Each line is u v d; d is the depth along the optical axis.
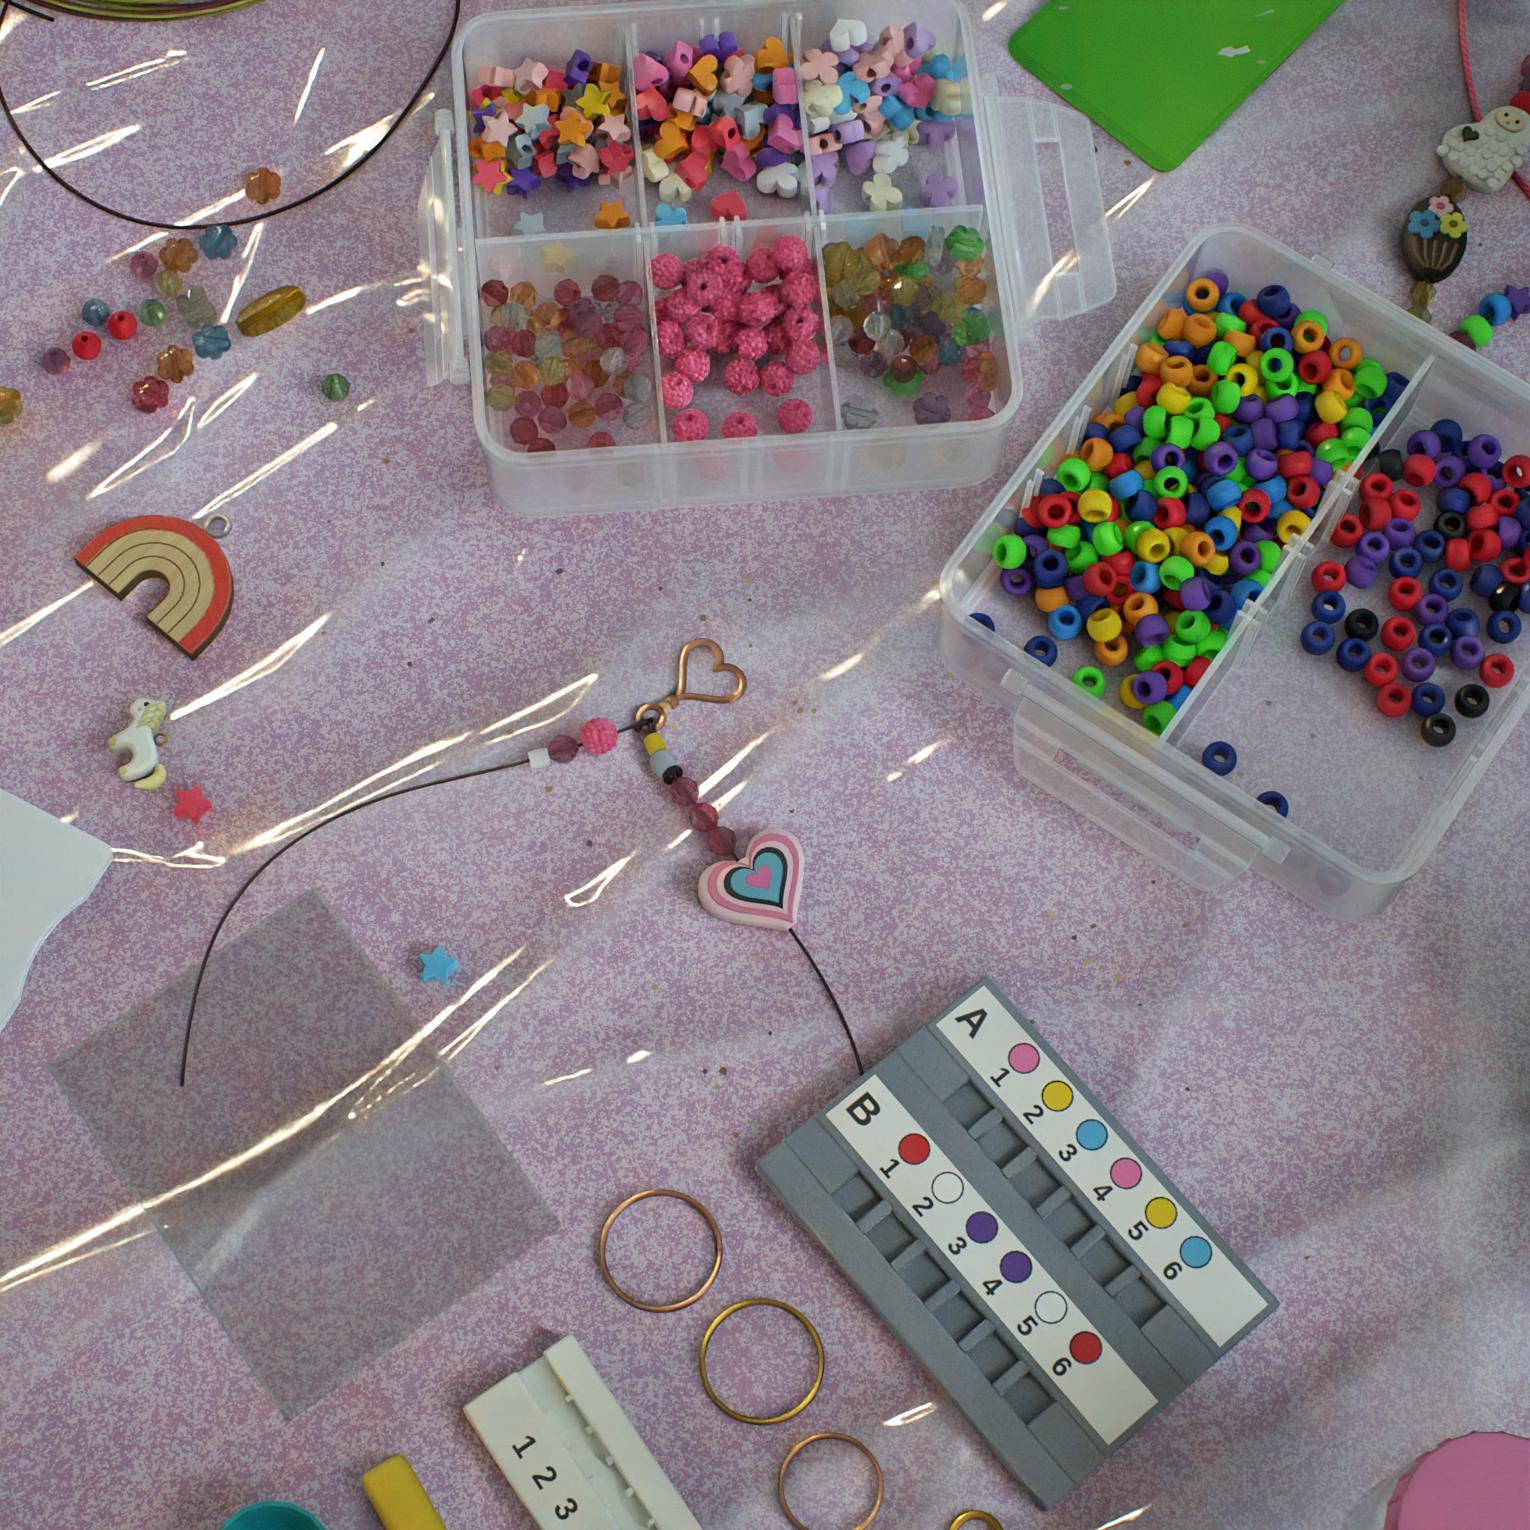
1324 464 0.760
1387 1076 0.720
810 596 0.766
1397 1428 0.687
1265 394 0.772
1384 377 0.769
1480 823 0.745
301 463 0.778
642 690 0.755
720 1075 0.716
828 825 0.742
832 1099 0.715
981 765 0.749
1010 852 0.740
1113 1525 0.677
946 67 0.805
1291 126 0.825
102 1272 0.695
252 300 0.797
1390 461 0.771
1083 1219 0.700
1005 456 0.783
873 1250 0.693
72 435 0.780
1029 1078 0.709
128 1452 0.679
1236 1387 0.690
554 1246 0.700
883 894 0.735
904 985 0.726
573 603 0.764
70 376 0.787
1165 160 0.819
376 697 0.753
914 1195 0.698
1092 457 0.760
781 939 0.730
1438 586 0.760
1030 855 0.740
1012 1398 0.684
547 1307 0.694
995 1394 0.681
